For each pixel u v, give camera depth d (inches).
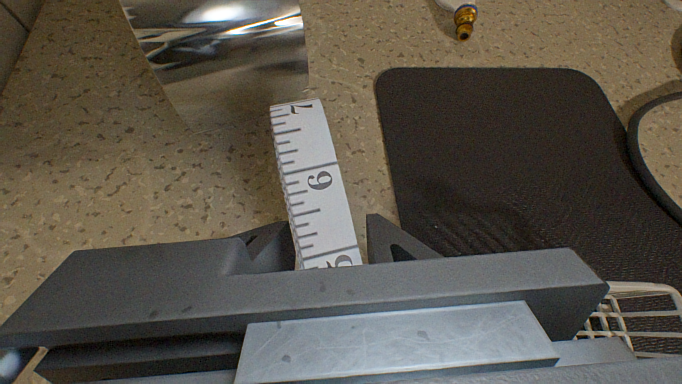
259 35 5.68
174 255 1.97
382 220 3.76
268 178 8.42
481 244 8.17
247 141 8.85
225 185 8.21
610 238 8.65
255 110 7.18
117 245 7.28
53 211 7.46
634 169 9.79
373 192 8.57
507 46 11.82
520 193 8.97
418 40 11.44
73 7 10.37
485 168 9.22
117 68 9.48
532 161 9.51
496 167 9.28
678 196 9.60
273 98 6.97
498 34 12.07
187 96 5.92
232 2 5.26
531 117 10.29
